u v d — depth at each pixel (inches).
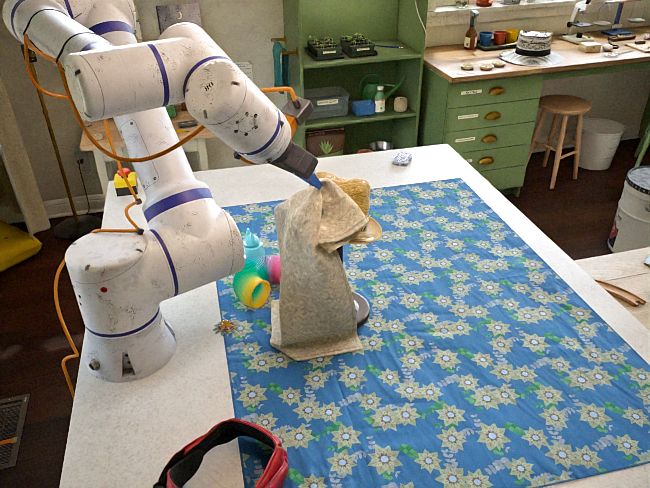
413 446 43.87
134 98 34.88
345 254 65.84
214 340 54.08
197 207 50.23
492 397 47.84
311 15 128.83
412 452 43.42
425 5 120.55
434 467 42.33
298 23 115.46
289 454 43.40
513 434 44.73
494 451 43.45
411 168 84.71
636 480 41.45
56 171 131.89
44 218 120.73
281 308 50.31
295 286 48.58
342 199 45.77
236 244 51.03
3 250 116.95
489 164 134.12
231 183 81.32
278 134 37.28
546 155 153.80
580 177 150.74
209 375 50.34
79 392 48.94
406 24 130.72
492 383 49.13
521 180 139.10
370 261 64.61
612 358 51.52
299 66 120.04
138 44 35.44
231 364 51.36
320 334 52.10
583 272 62.48
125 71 34.09
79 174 133.63
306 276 47.60
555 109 136.50
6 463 79.79
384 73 140.48
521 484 41.14
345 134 146.06
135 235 48.45
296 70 123.33
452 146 128.84
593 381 49.25
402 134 142.93
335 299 48.69
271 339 53.19
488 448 43.67
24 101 122.64
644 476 41.72
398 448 43.73
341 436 44.70
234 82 33.39
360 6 130.72
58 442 82.72
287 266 48.09
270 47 130.38
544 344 53.08
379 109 132.03
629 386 48.76
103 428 45.75
